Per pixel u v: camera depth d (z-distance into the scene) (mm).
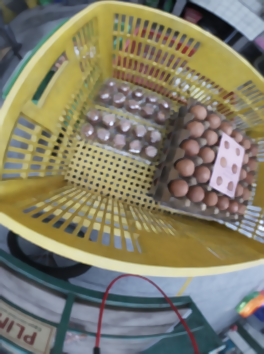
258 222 256
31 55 360
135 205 419
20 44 658
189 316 279
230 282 1056
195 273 131
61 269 392
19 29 641
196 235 289
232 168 283
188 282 951
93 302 272
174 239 223
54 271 365
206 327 177
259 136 322
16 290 214
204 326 185
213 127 287
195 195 268
